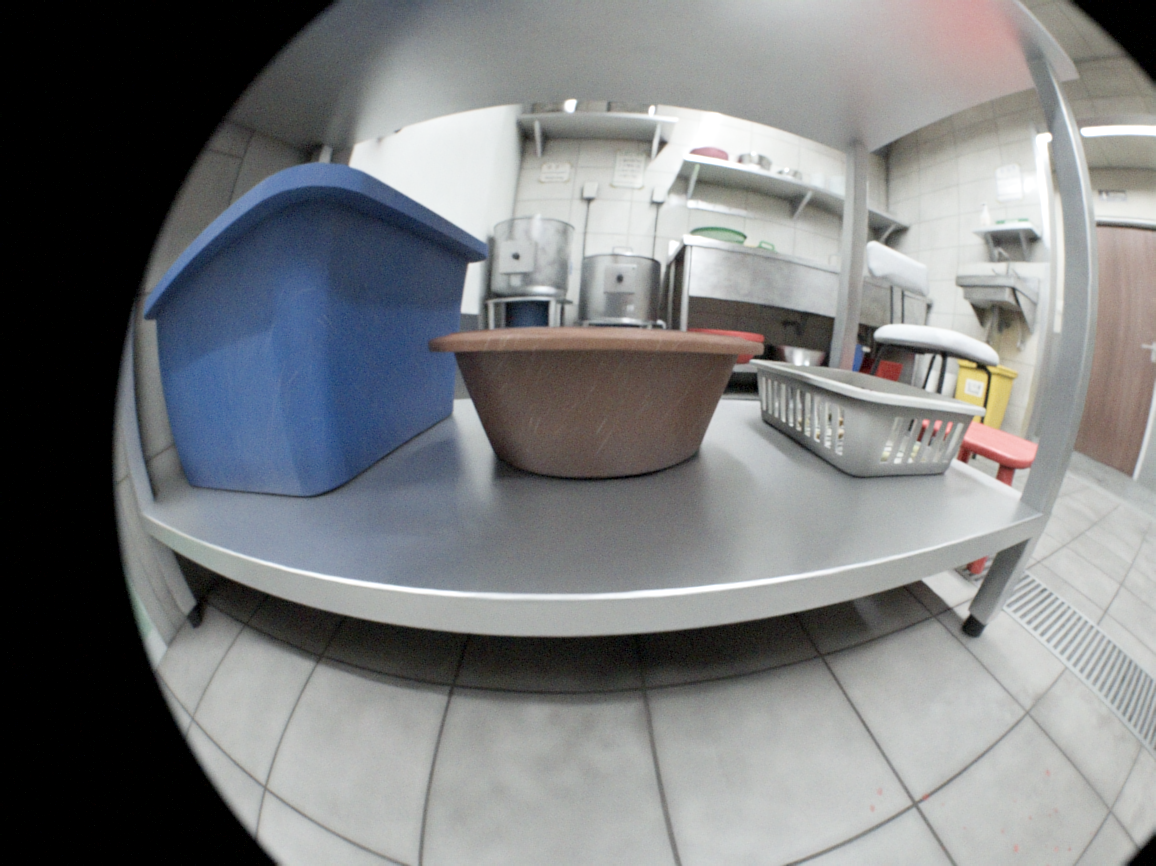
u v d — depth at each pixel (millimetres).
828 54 249
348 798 78
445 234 265
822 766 212
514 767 184
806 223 2150
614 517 222
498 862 99
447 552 161
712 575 175
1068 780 101
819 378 335
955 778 169
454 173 775
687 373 251
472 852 98
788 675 314
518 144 1411
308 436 158
